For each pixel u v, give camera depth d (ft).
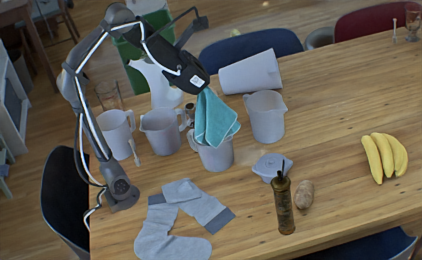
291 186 5.096
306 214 4.787
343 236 4.888
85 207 6.498
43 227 8.768
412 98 5.768
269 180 5.095
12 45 14.778
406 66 6.256
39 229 8.747
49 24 14.189
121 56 10.157
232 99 6.383
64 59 13.380
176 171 5.572
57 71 12.953
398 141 4.994
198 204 5.131
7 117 9.933
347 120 5.691
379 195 4.785
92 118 4.671
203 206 5.047
